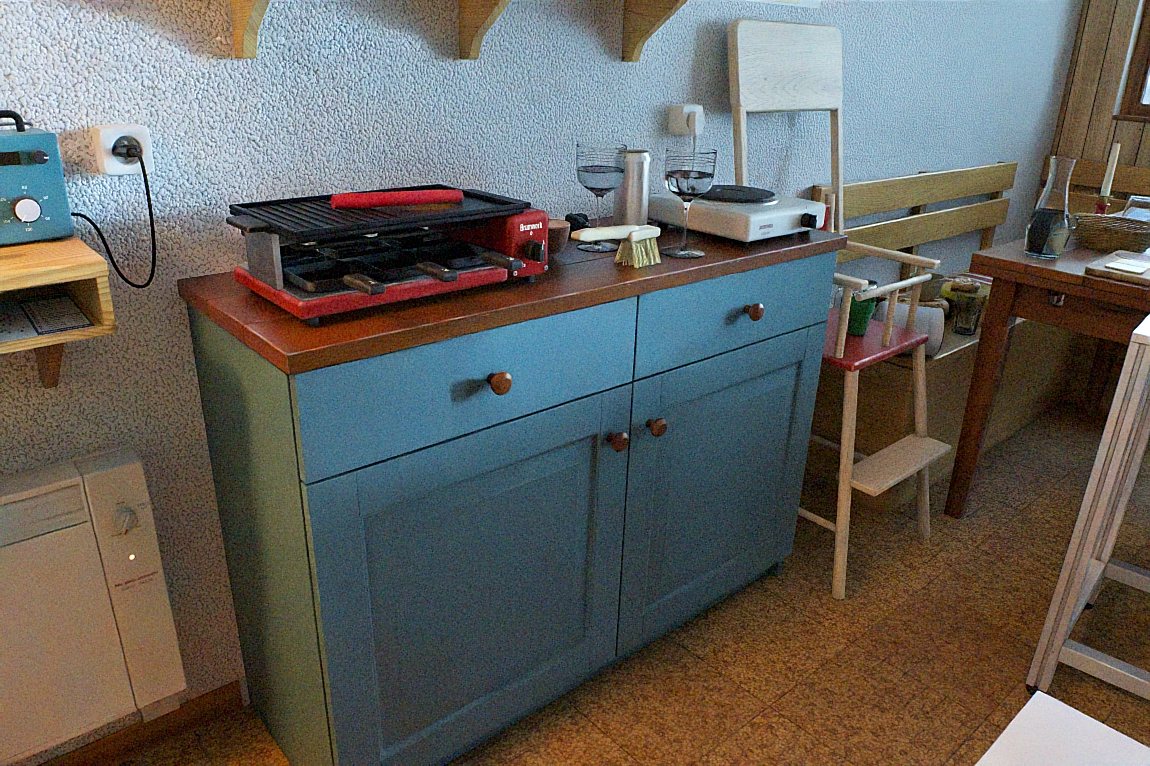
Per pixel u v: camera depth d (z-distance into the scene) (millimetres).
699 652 1769
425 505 1204
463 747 1490
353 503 1113
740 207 1587
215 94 1218
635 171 1516
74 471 1183
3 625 1160
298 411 1017
